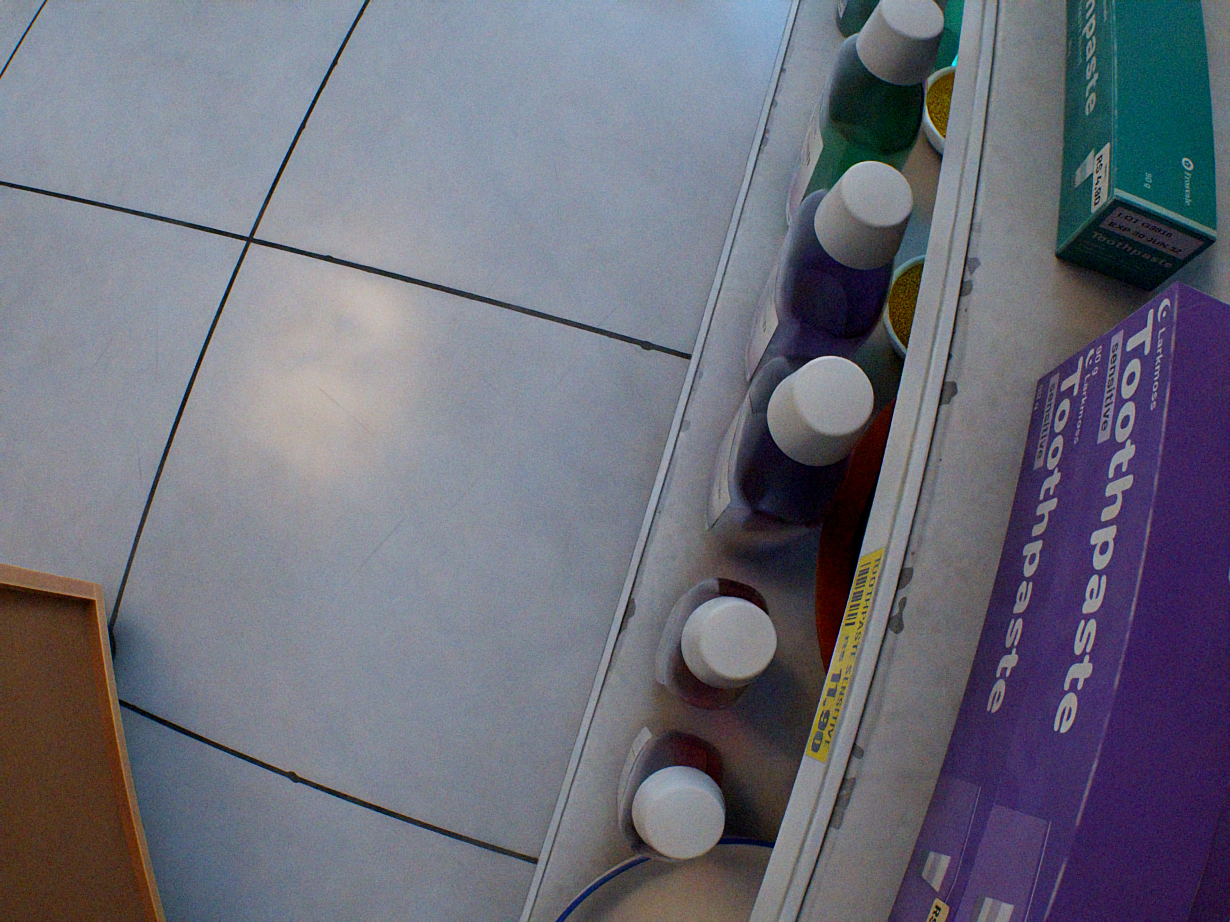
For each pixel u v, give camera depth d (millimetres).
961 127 307
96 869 567
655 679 570
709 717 565
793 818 270
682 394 606
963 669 258
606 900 526
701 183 801
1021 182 291
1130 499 188
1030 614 228
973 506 268
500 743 705
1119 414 205
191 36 841
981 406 274
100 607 668
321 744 704
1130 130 246
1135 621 172
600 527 740
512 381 764
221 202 799
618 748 561
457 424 756
